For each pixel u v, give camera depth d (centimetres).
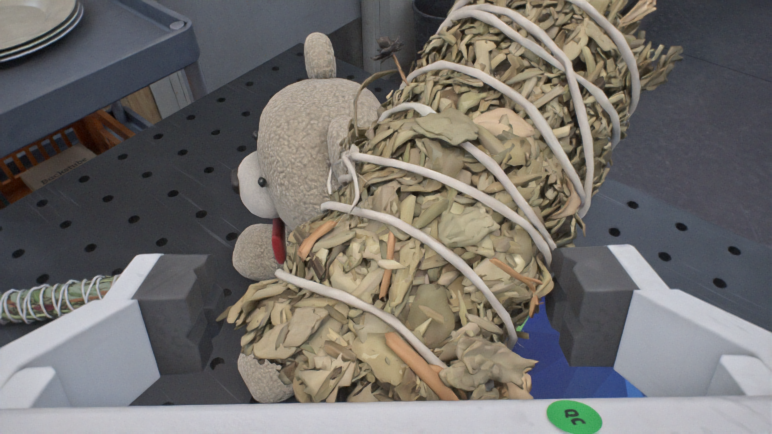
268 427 5.4
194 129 67.0
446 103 10.5
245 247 46.8
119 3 86.9
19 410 5.7
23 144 64.8
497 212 9.8
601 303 8.9
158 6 79.7
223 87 73.6
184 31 74.4
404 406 5.6
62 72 72.7
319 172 29.5
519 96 10.1
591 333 9.2
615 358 9.5
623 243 53.0
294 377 8.8
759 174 181.2
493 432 5.2
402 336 9.0
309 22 182.7
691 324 7.9
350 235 9.5
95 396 8.5
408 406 5.6
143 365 9.2
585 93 10.8
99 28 81.4
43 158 112.2
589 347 9.4
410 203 9.5
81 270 51.7
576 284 9.2
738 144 192.4
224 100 72.2
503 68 10.9
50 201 58.4
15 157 100.4
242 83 74.2
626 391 42.1
